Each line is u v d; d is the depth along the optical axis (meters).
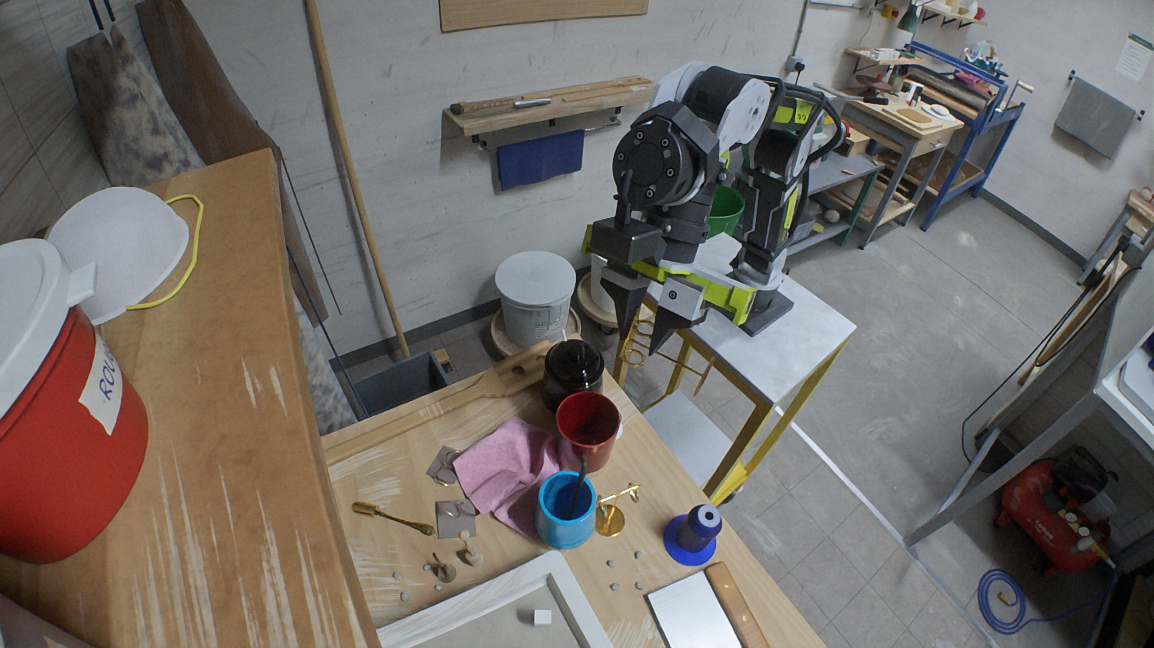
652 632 0.487
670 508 0.604
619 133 1.767
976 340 1.989
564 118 1.596
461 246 1.721
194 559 0.139
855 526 1.355
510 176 1.557
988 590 1.129
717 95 0.358
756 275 0.826
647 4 1.444
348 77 1.148
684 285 0.411
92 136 0.428
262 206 0.313
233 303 0.239
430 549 0.553
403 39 1.160
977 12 2.478
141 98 0.417
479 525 0.580
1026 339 1.996
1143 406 0.606
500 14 1.238
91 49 0.359
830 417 1.679
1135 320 0.688
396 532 0.566
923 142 2.067
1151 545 0.876
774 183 0.594
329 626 0.131
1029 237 2.791
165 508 0.152
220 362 0.209
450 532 0.569
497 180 1.620
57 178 0.346
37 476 0.107
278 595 0.136
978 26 2.696
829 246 2.516
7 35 0.257
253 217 0.302
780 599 0.509
